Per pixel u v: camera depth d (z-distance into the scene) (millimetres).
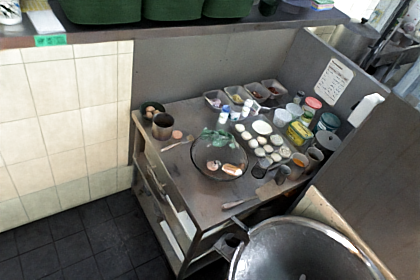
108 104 1604
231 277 1135
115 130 1777
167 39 1507
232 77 2019
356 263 1342
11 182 1631
